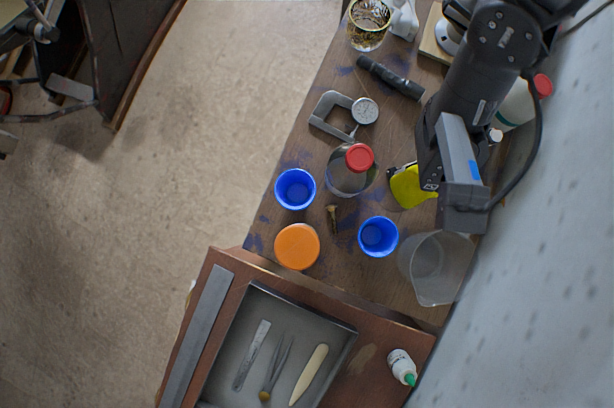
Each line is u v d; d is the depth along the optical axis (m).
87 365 1.624
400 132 0.714
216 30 1.662
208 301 0.704
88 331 1.628
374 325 0.706
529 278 0.505
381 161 0.713
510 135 0.714
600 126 0.427
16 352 1.623
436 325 0.706
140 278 1.635
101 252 1.638
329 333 0.703
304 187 0.709
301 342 0.703
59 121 1.654
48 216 1.642
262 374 0.701
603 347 0.292
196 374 0.703
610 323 0.297
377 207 0.711
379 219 0.636
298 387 0.697
